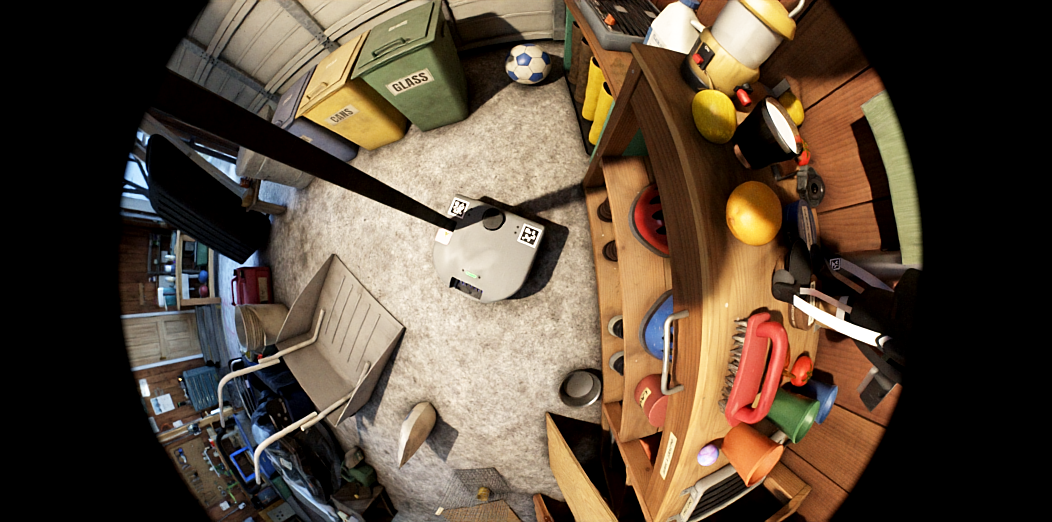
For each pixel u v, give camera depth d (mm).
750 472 103
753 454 121
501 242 790
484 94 991
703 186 222
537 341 924
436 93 745
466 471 927
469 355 948
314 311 1036
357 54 498
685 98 226
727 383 201
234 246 812
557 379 910
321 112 585
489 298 788
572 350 909
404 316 983
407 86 652
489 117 982
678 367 295
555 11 737
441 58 575
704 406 208
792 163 175
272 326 882
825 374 128
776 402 165
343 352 1010
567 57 853
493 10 733
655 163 321
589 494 421
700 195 222
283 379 883
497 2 679
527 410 915
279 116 531
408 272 987
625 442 556
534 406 913
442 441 945
